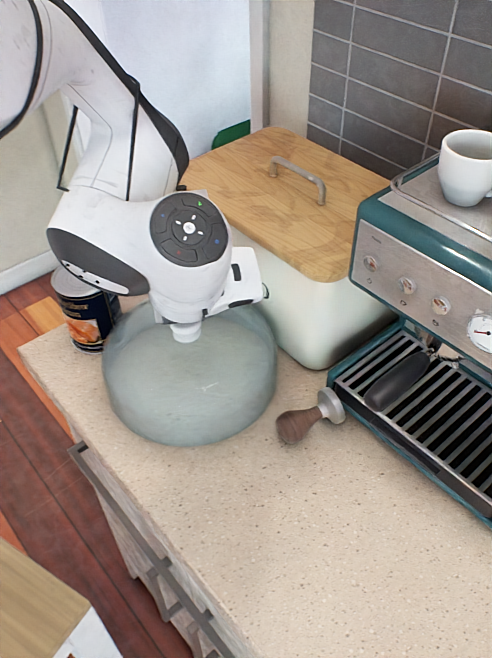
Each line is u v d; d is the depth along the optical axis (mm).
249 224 778
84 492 1702
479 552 647
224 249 521
